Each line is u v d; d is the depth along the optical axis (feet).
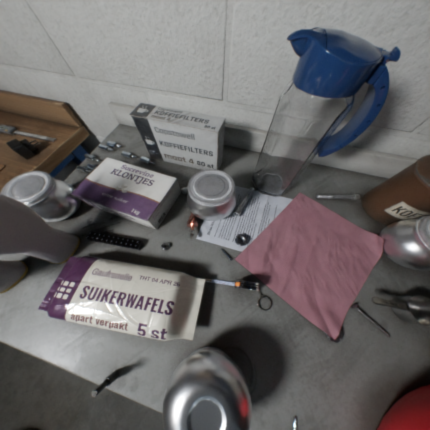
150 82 1.294
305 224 1.167
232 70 1.070
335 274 1.016
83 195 1.074
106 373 0.815
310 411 0.754
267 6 0.801
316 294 0.968
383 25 0.756
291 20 0.819
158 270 0.893
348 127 0.853
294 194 1.289
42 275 1.022
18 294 0.975
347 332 0.888
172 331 0.775
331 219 1.187
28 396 2.900
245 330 0.893
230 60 1.031
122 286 0.827
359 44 0.553
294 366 0.826
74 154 2.066
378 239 1.062
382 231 1.060
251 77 1.075
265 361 0.834
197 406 0.568
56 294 0.811
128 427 2.731
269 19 0.836
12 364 3.095
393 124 1.084
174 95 1.339
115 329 0.765
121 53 1.170
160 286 0.830
